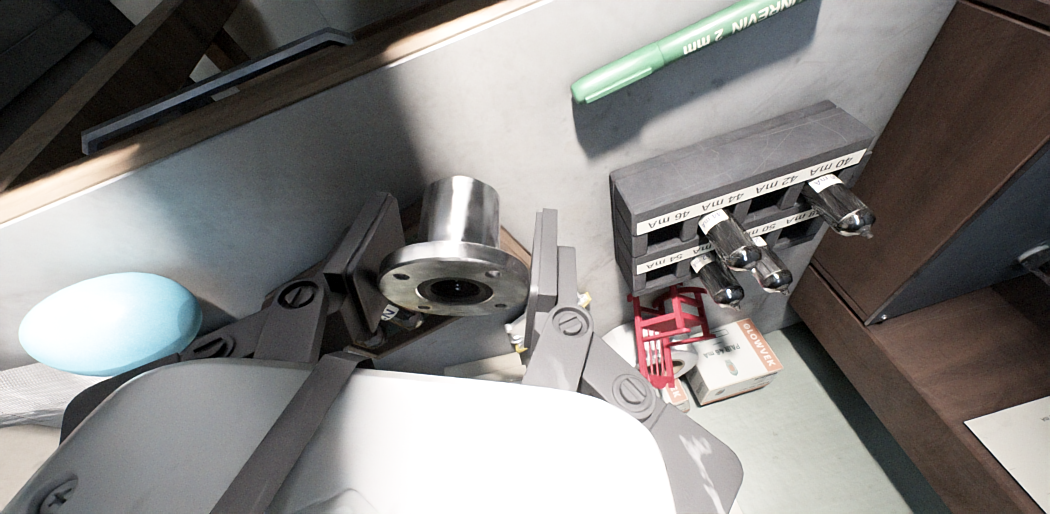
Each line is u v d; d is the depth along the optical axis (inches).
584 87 7.83
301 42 8.79
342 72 7.18
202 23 24.04
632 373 3.76
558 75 7.98
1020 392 13.16
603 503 2.28
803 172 9.60
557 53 7.62
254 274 10.28
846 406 21.16
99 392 3.36
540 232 4.81
